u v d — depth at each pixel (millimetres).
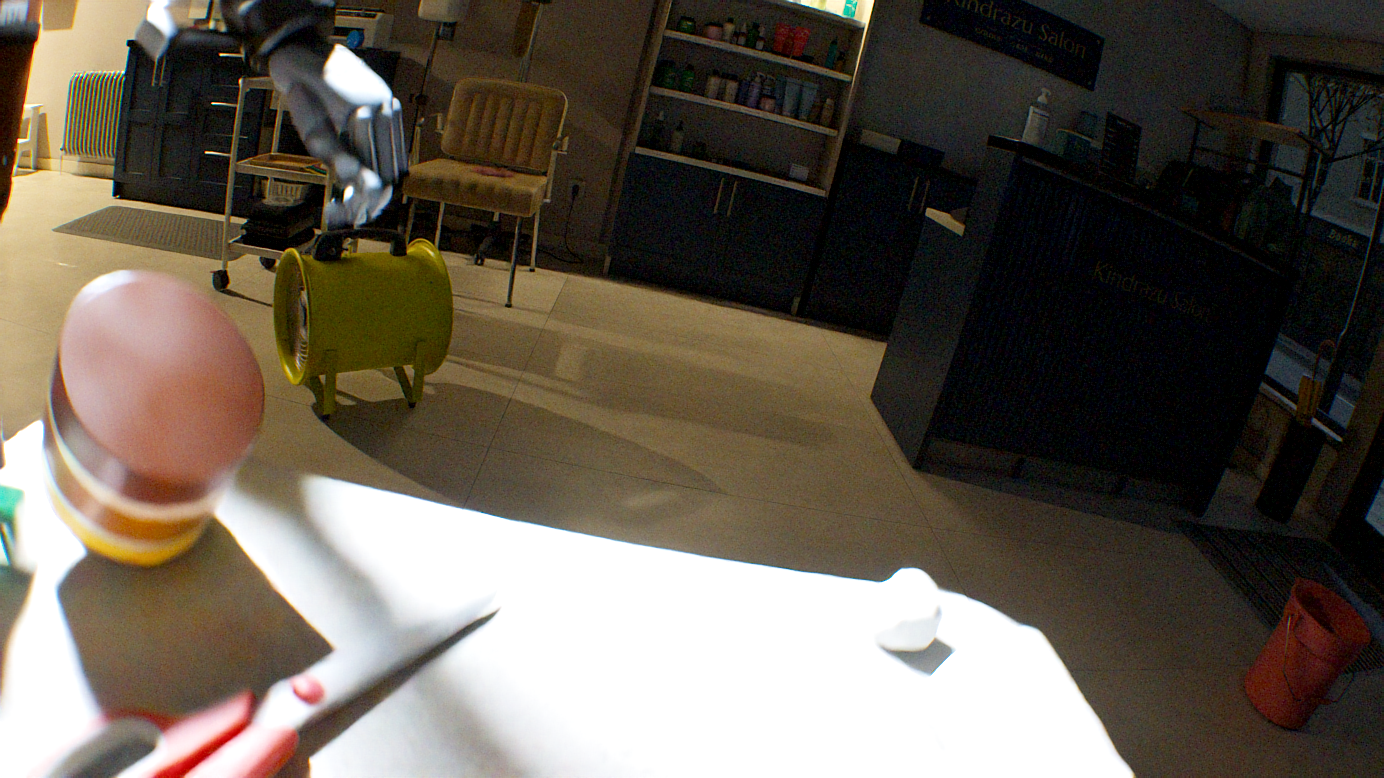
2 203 382
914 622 300
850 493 2160
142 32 299
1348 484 2582
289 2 353
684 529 1795
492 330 2688
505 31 3516
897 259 3713
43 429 192
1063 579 1929
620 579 320
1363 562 2371
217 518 275
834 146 3550
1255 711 1413
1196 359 2350
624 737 236
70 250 2390
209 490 215
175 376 215
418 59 3538
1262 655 1478
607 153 3777
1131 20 3521
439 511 331
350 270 1785
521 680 250
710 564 346
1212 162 3832
